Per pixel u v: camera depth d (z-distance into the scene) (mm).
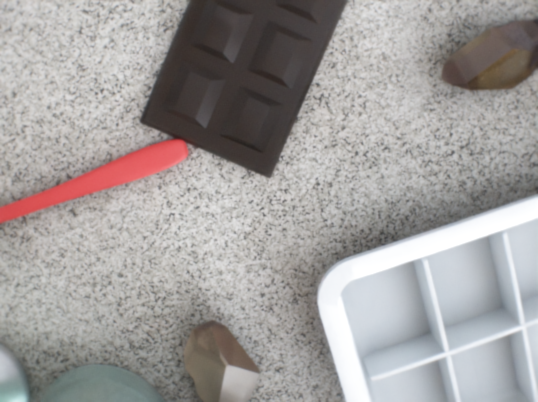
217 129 307
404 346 327
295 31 301
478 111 315
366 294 327
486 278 328
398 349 326
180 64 301
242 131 304
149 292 325
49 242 318
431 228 325
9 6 296
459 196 322
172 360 332
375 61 309
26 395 326
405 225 324
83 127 309
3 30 298
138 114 309
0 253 318
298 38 299
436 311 304
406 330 331
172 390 335
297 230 322
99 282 323
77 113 307
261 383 336
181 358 332
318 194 319
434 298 302
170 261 323
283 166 316
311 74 305
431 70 310
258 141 306
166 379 334
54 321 326
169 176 315
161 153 307
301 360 335
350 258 292
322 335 333
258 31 300
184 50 300
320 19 300
